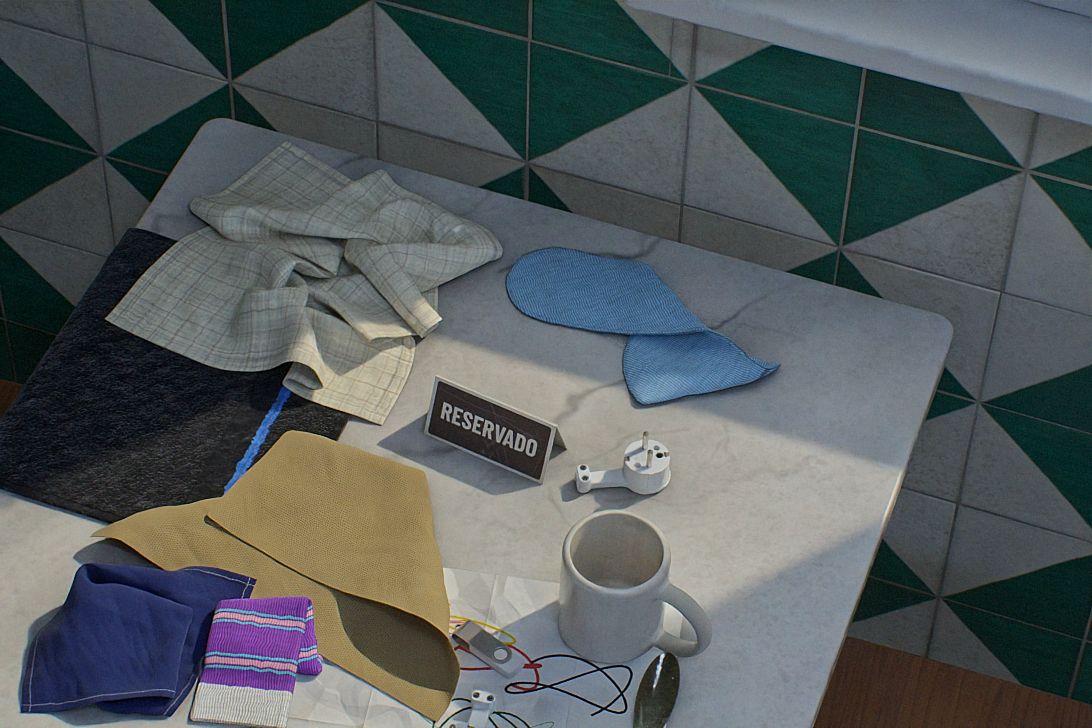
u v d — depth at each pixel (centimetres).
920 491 271.2
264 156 248.7
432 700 209.9
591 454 226.7
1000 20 227.4
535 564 219.0
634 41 242.2
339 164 248.3
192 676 210.5
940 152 239.0
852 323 237.1
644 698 209.8
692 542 220.9
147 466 224.0
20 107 277.1
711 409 230.2
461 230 240.0
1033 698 247.0
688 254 242.1
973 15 227.7
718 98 243.5
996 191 239.9
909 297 252.7
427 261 235.8
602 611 207.4
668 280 239.9
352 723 208.5
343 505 220.6
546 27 244.6
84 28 265.7
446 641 212.7
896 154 240.9
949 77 224.6
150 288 236.7
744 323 236.8
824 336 236.0
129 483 222.8
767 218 251.9
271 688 209.9
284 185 246.0
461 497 223.3
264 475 221.9
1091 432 257.0
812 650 214.2
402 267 234.0
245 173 247.0
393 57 253.9
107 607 211.1
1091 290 244.3
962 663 288.0
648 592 206.7
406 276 233.9
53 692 208.8
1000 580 276.5
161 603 212.4
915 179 242.2
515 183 260.1
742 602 217.1
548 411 229.6
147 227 242.5
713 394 231.3
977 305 250.5
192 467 224.1
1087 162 234.1
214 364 231.3
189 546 217.9
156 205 244.3
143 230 241.4
